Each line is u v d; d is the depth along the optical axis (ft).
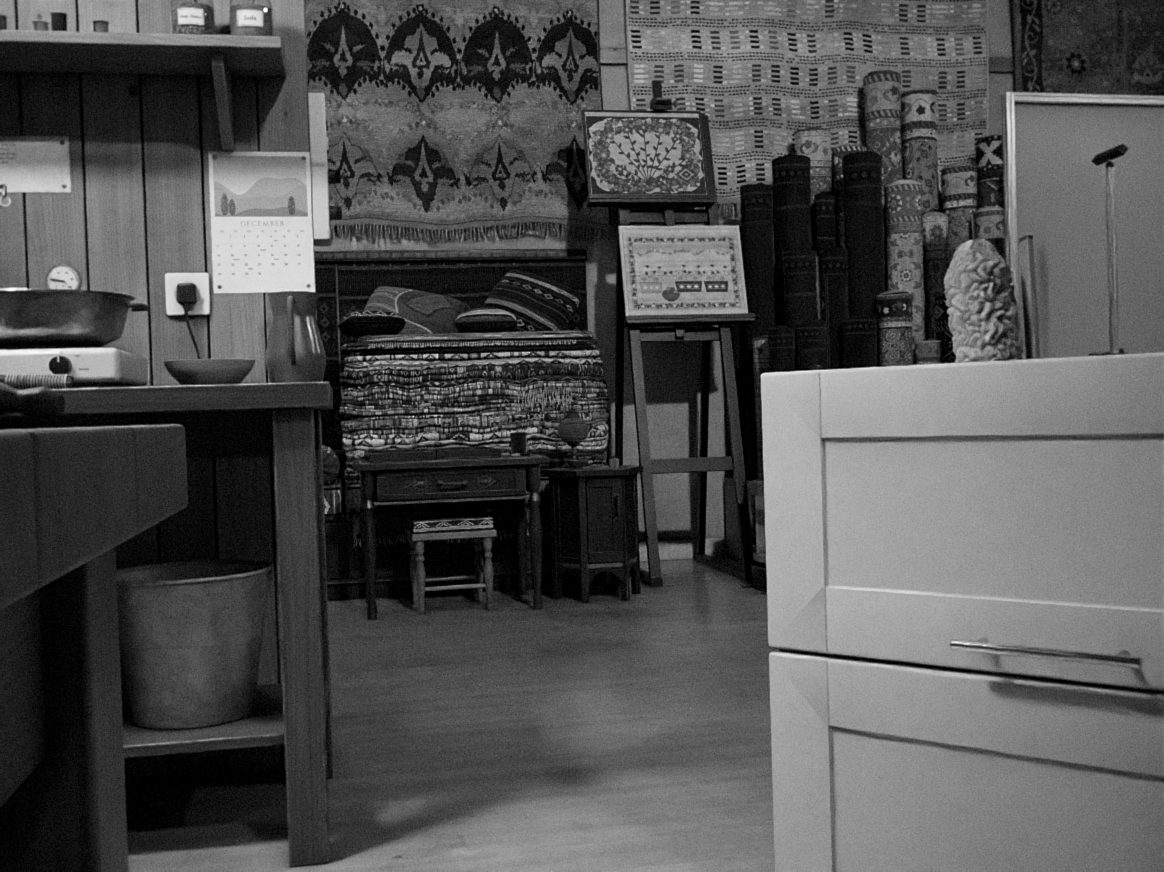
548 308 17.662
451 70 17.906
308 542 6.351
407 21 17.721
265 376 8.061
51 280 7.415
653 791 7.439
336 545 15.540
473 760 8.231
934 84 19.335
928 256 17.621
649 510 16.201
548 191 18.157
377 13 17.651
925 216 17.620
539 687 10.352
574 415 15.375
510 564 15.940
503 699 9.960
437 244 18.041
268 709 7.132
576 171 18.260
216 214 7.983
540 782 7.694
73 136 7.815
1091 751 4.566
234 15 7.613
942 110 19.361
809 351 16.592
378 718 9.464
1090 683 4.640
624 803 7.230
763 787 7.448
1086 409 4.530
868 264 17.271
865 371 5.084
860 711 5.157
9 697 1.398
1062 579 4.629
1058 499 4.627
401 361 15.954
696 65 18.620
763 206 17.640
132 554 7.924
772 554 5.398
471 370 16.083
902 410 4.987
